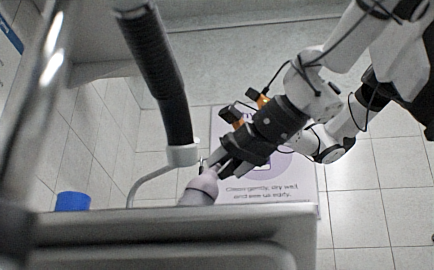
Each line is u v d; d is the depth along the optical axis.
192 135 0.961
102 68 1.581
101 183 1.794
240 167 1.081
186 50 2.528
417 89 1.016
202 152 2.152
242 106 2.246
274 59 2.403
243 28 2.559
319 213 1.893
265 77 2.346
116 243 0.857
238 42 2.506
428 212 1.846
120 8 0.690
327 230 1.864
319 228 1.874
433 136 1.002
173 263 0.951
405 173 1.952
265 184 1.999
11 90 1.257
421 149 2.002
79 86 1.670
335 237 1.844
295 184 1.979
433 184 1.908
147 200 2.054
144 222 0.771
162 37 0.771
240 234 0.807
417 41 1.006
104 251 0.840
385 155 2.011
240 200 1.975
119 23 0.734
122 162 2.030
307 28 2.491
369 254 1.789
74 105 1.618
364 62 2.309
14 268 0.341
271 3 2.576
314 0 2.553
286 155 2.063
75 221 0.784
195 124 2.245
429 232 1.803
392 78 1.105
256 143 0.992
